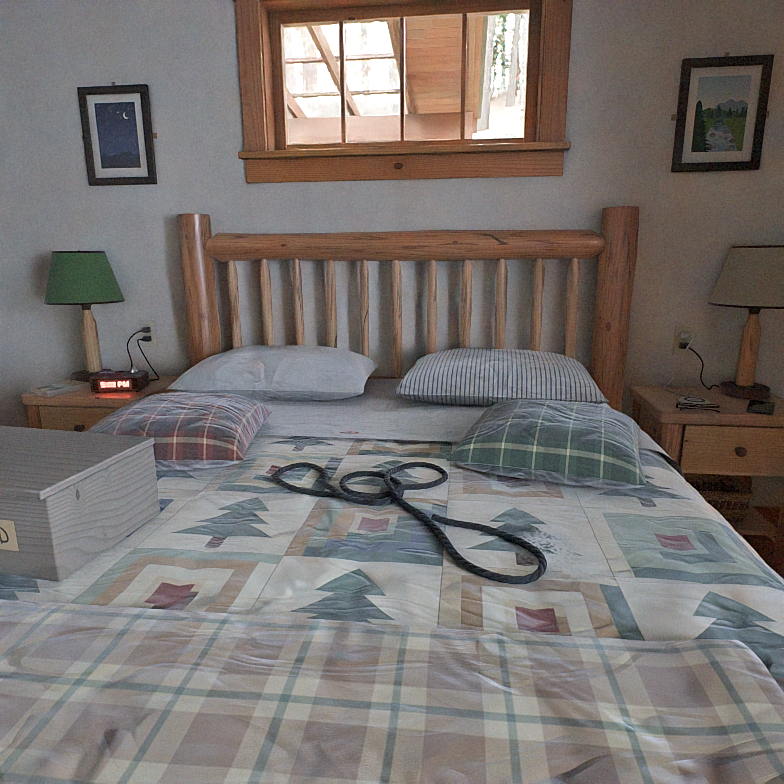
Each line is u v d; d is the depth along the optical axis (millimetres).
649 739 514
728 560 846
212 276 2315
